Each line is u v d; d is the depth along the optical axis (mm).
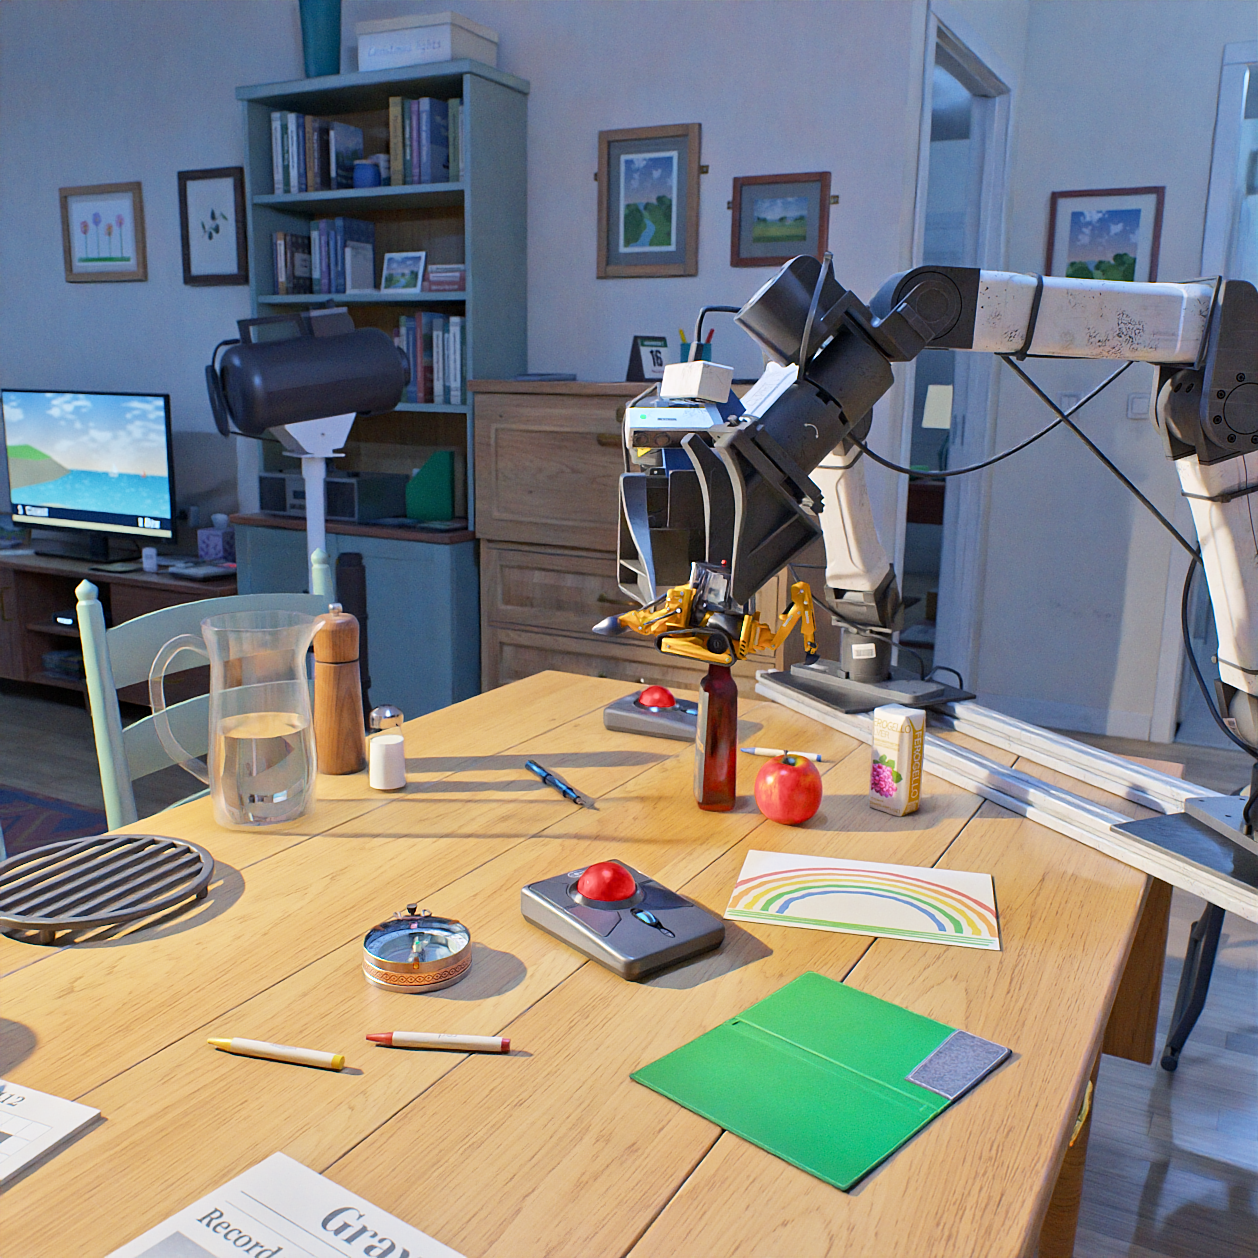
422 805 1211
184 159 4052
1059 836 1157
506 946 916
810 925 957
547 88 3382
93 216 4279
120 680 1453
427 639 3417
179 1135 684
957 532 4109
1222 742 4118
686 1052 772
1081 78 3876
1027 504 4180
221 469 4216
